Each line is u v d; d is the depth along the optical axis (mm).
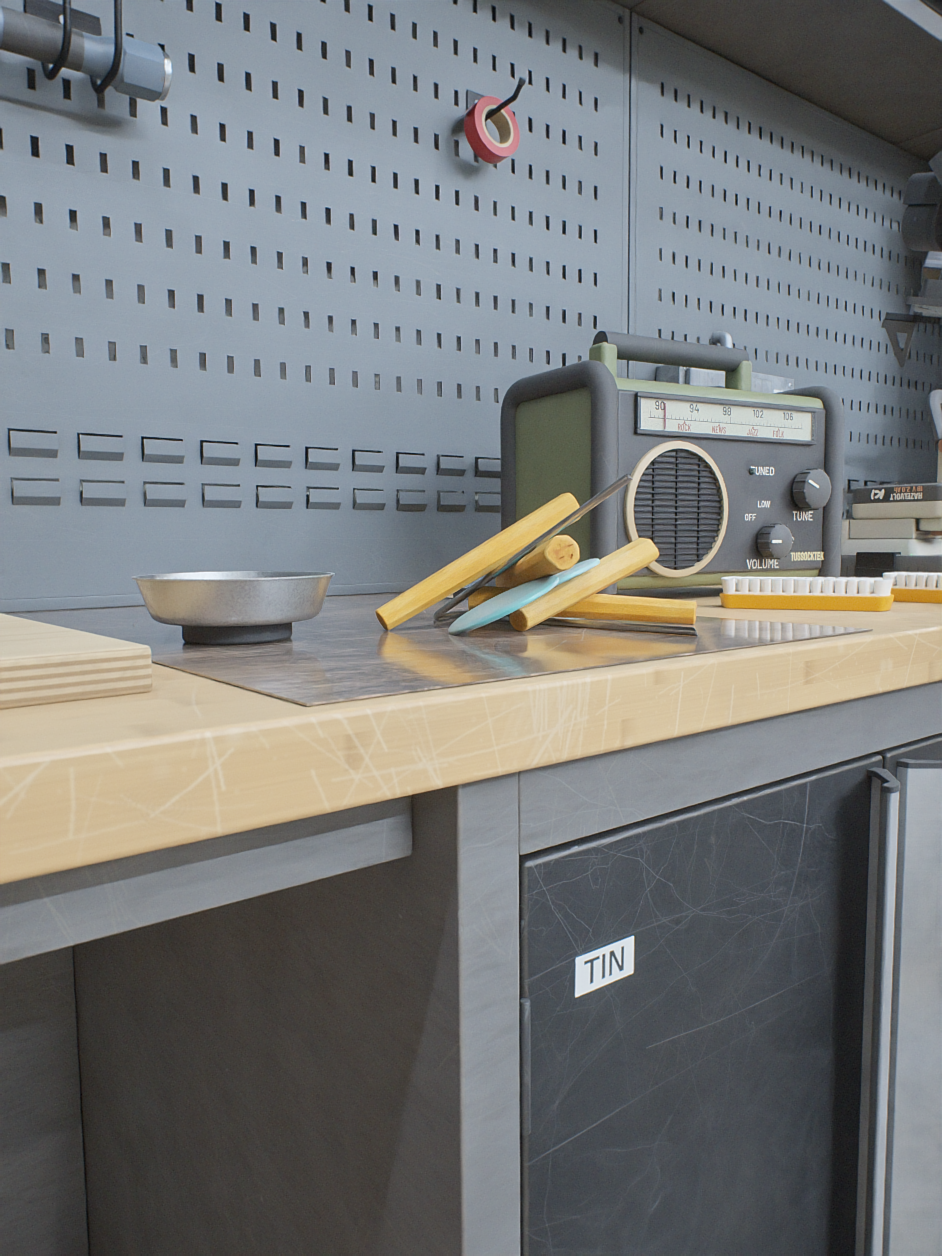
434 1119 388
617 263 1124
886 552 998
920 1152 598
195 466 815
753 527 838
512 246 1020
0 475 719
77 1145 857
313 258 872
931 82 1297
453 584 567
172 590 469
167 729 281
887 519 1049
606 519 743
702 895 464
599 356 817
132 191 766
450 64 952
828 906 540
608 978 423
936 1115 595
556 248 1060
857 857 557
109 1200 804
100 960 775
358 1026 434
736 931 484
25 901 291
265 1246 539
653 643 482
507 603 516
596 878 414
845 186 1418
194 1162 626
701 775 454
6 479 722
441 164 954
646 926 438
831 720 525
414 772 330
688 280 1207
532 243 1038
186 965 612
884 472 1551
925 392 1619
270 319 849
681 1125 466
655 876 439
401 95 919
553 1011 403
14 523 728
